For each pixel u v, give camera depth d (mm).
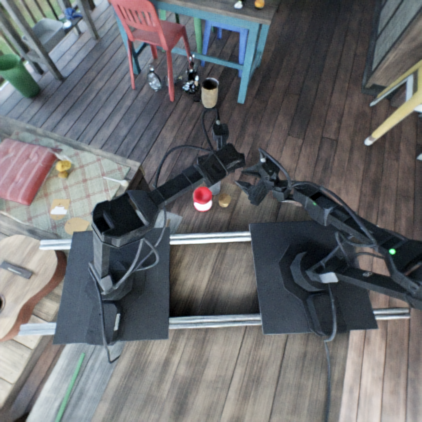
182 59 2387
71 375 964
